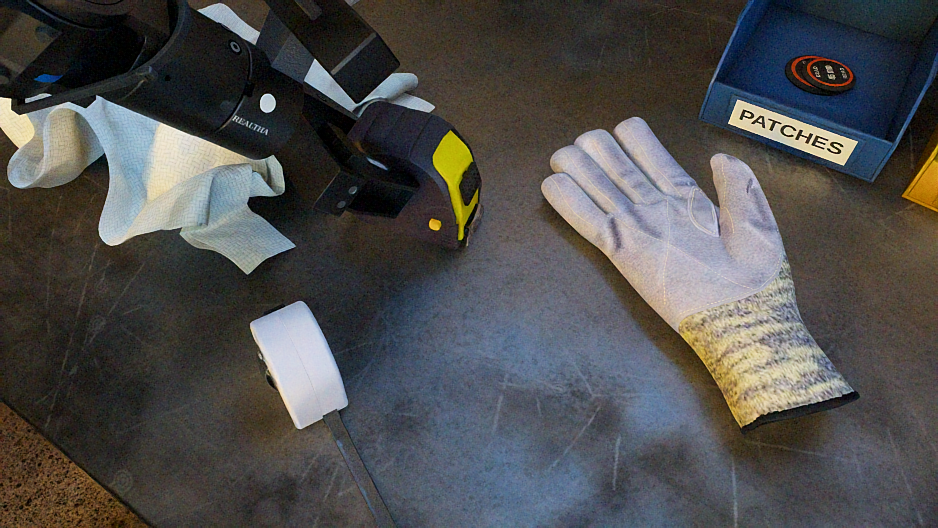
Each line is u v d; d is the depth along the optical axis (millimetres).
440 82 611
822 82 599
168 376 435
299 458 404
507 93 602
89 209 518
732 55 583
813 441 413
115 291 474
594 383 435
